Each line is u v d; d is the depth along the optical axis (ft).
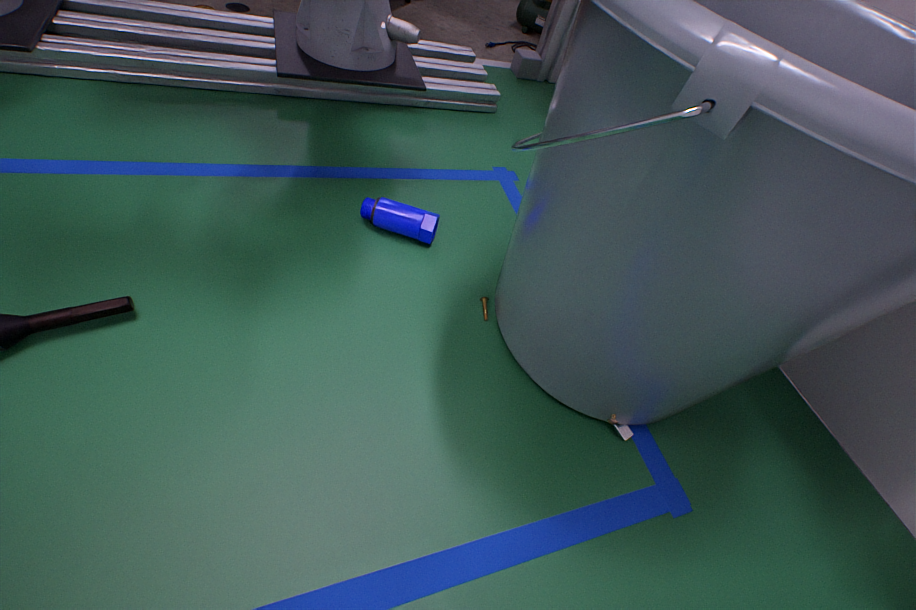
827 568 1.025
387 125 1.771
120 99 1.461
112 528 0.745
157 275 1.075
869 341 1.195
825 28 0.973
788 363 1.404
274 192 1.363
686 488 1.066
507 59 8.998
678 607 0.890
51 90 1.405
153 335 0.977
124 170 1.265
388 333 1.136
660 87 0.539
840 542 1.077
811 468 1.200
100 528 0.742
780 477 1.155
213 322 1.033
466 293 1.294
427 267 1.322
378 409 0.998
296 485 0.857
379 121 1.775
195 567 0.740
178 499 0.795
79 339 0.931
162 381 0.919
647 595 0.890
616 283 0.743
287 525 0.811
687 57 0.444
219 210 1.259
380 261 1.289
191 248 1.151
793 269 0.570
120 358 0.928
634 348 0.817
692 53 0.439
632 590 0.888
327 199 1.403
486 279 1.352
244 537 0.783
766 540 1.031
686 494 1.056
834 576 1.016
